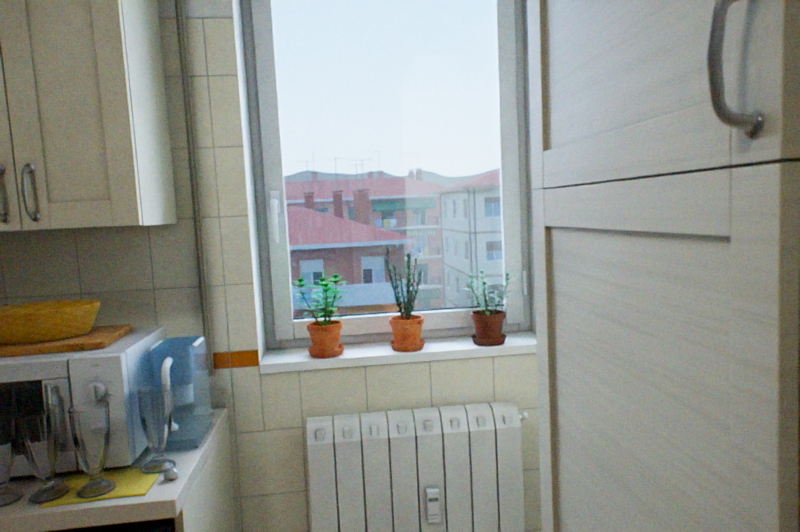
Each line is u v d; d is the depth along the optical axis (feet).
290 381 5.983
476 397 6.197
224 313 5.857
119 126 4.572
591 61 2.682
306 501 6.110
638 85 2.291
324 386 6.022
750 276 1.696
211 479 5.067
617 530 2.705
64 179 4.591
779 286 1.591
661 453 2.283
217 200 5.761
